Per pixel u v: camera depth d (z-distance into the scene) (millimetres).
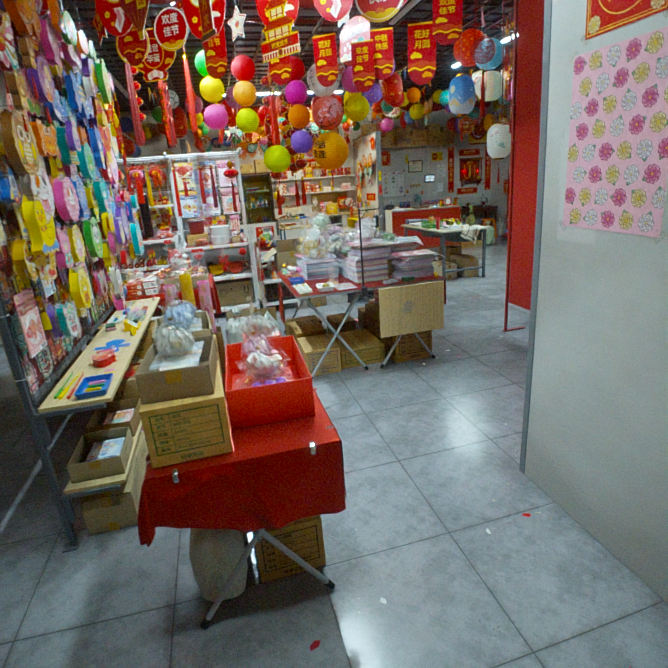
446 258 7379
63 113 2445
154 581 1864
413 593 1728
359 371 3827
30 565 1977
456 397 3254
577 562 1798
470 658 1465
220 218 5944
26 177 1887
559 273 1903
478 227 6601
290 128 5982
